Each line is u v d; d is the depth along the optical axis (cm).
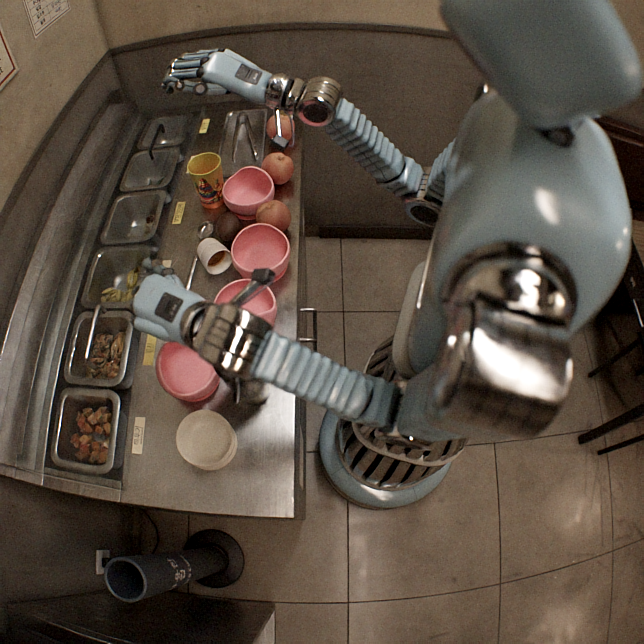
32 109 74.1
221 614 95.6
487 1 17.2
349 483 127.9
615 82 16.7
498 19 17.7
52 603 67.3
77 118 96.1
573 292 30.3
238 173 97.7
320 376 50.8
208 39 107.7
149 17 96.8
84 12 82.9
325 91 59.6
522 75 20.1
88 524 101.3
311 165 160.9
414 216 79.6
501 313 28.5
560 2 14.5
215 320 45.3
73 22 79.5
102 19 93.3
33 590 66.0
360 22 104.2
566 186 27.4
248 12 100.2
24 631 48.1
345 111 63.2
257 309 86.0
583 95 18.7
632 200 150.2
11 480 70.0
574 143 29.6
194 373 79.7
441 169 65.0
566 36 16.1
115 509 120.9
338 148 152.8
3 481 67.0
